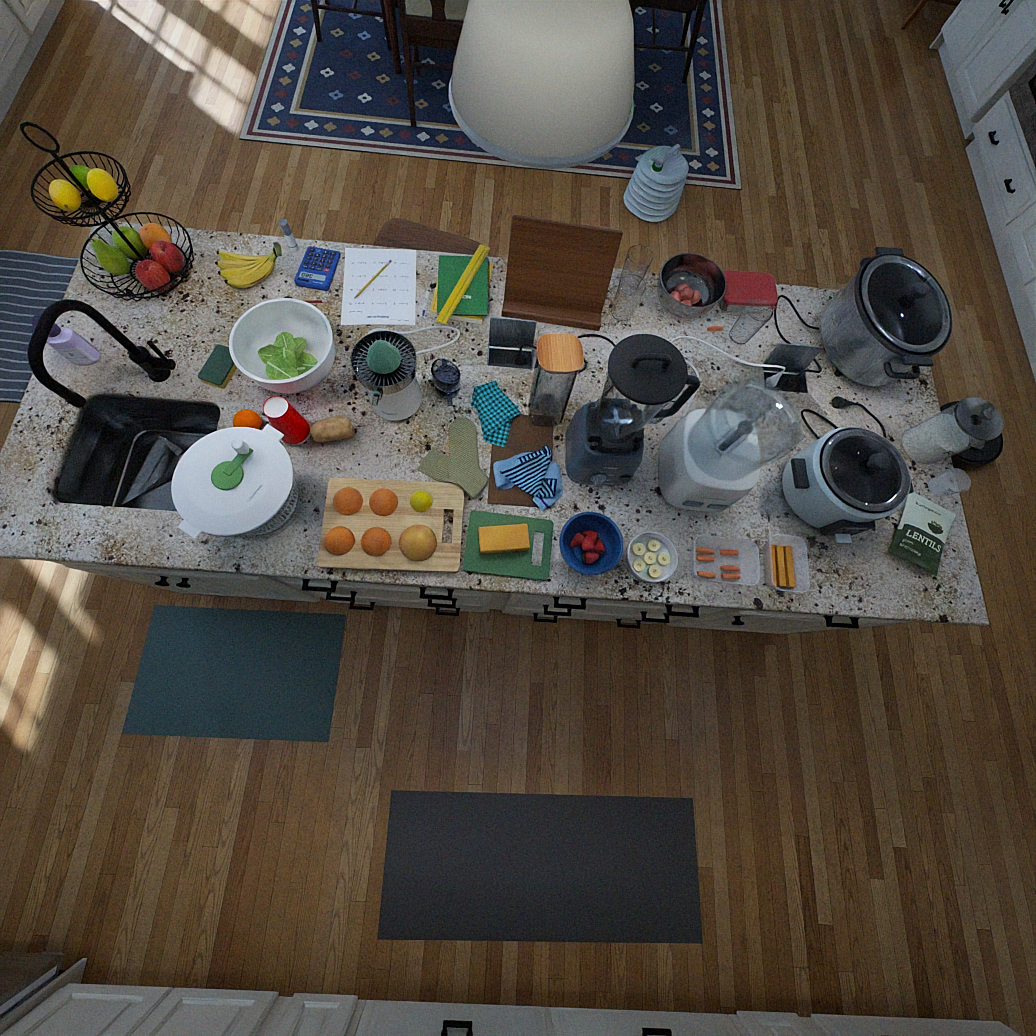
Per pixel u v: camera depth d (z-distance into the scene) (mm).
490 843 1834
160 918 1717
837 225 2871
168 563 1182
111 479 1425
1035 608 2240
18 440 1251
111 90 2862
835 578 1266
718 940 1792
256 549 1204
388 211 2712
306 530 1225
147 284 1338
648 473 1324
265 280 1438
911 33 3452
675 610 1472
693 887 1829
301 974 1693
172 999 1508
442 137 2893
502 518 1254
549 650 2063
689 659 2084
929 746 2035
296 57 3023
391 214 2707
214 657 1972
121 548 1186
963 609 1261
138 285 1408
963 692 2109
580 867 1828
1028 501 2402
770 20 3406
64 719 1884
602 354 1428
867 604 1250
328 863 1794
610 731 1982
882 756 2013
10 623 1974
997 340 2686
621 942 1771
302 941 1721
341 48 3069
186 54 2984
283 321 1340
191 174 2710
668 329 1468
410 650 2031
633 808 1896
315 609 2058
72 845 1766
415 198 2750
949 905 1867
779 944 1799
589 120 552
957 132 3171
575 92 526
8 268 2458
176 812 1814
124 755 1859
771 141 3049
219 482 1058
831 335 1409
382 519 1224
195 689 1933
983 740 2054
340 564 1184
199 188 2685
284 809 1837
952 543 1314
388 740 1926
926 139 3135
